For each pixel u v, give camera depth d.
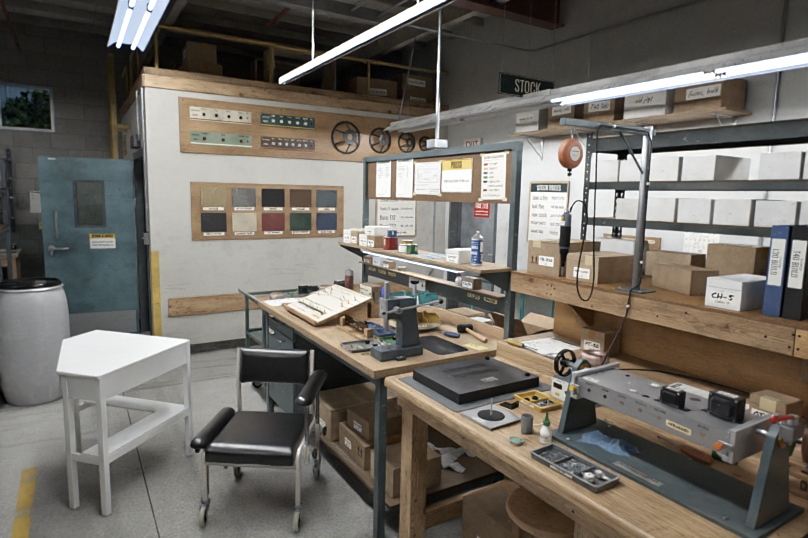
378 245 3.775
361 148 6.341
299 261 6.125
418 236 6.935
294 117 5.871
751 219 2.212
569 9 5.212
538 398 2.141
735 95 3.802
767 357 1.987
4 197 5.534
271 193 5.840
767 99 3.778
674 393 1.481
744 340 1.756
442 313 3.468
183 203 5.403
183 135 5.311
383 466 2.578
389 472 2.713
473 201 3.141
